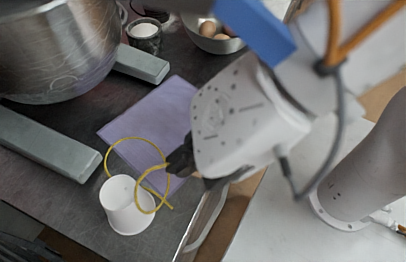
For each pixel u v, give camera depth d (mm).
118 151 500
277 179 543
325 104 183
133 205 363
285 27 180
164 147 504
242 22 151
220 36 630
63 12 309
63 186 464
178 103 570
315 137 602
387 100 1700
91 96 583
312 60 168
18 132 466
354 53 156
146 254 402
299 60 173
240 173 258
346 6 153
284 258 459
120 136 518
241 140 207
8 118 480
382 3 141
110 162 491
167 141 511
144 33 622
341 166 431
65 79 368
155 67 577
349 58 158
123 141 510
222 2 139
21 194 456
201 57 658
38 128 474
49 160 443
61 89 381
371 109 1657
